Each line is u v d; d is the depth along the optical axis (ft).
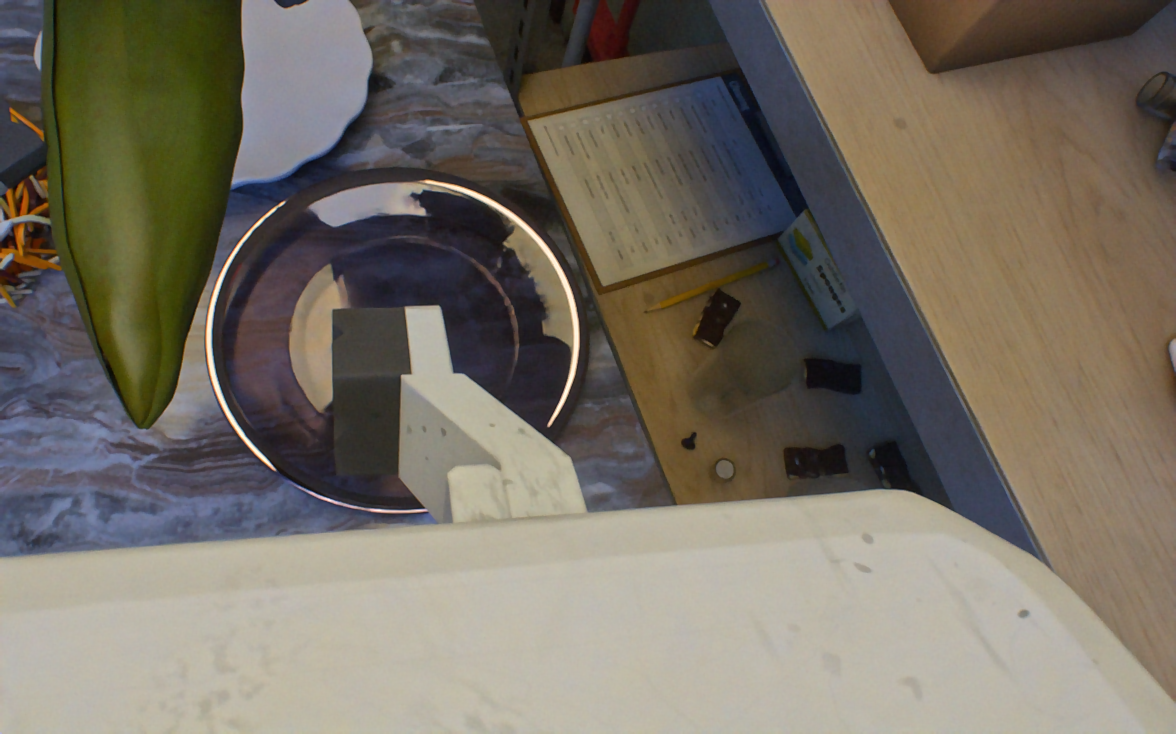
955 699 0.201
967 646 0.214
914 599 0.225
